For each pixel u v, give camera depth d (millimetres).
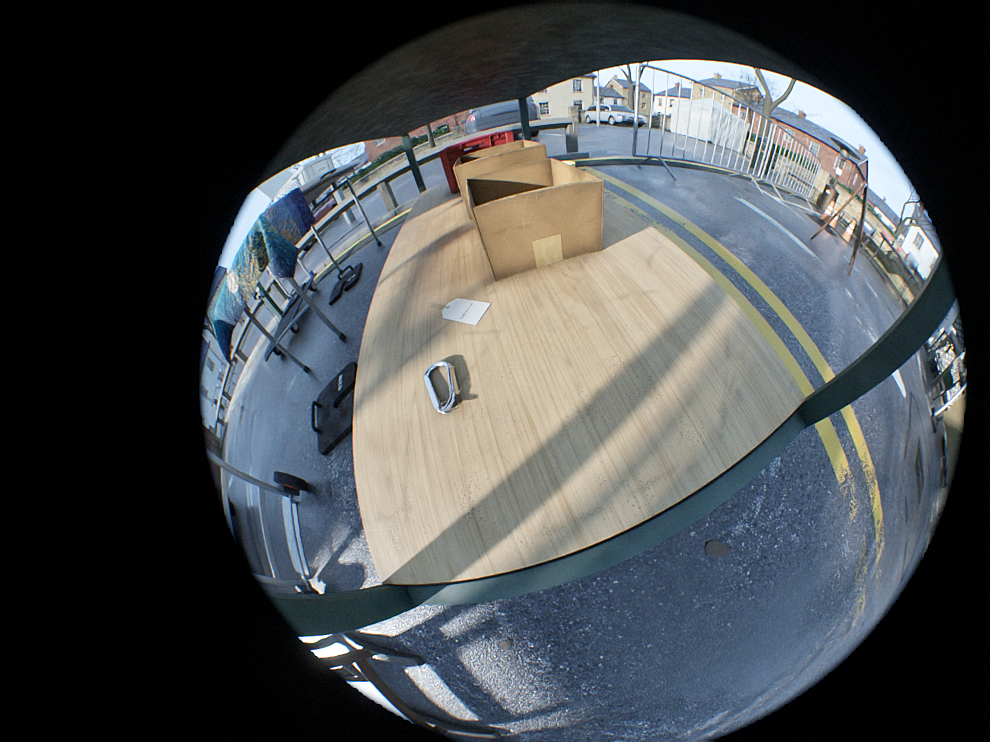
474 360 294
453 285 371
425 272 404
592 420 255
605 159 1571
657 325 313
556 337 306
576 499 217
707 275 369
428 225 540
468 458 236
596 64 171
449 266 403
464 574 175
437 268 405
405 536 188
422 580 163
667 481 222
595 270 369
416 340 316
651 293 343
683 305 331
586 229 346
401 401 268
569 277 362
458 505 212
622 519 207
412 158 639
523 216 285
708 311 327
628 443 242
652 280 357
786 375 273
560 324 316
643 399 264
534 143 458
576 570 197
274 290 808
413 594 163
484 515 208
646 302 333
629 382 275
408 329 329
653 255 392
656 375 278
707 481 219
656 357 289
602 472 229
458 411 262
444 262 413
